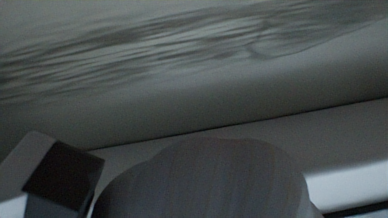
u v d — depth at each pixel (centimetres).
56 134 22.2
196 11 18.6
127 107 21.3
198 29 19.1
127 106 21.3
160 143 21.8
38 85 20.4
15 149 6.3
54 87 20.5
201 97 21.1
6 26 18.6
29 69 19.9
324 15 18.8
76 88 20.6
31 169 6.1
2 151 22.8
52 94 20.8
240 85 20.8
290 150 19.2
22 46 19.2
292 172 6.9
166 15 18.6
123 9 18.4
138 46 19.4
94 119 21.7
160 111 21.5
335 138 19.2
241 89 20.9
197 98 21.2
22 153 6.3
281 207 6.3
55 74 20.1
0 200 5.2
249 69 20.3
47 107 21.2
